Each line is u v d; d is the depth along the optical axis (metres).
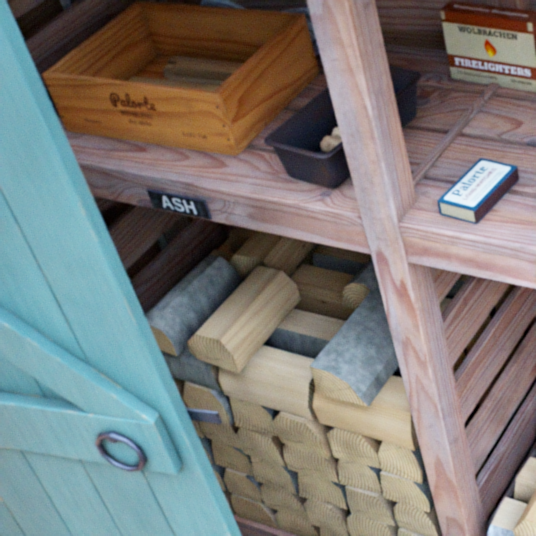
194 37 2.001
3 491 1.568
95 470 1.451
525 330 2.312
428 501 2.038
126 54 2.002
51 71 1.857
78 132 1.915
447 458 1.890
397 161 1.533
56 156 1.077
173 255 2.379
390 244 1.601
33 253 1.192
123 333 1.234
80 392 1.310
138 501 1.470
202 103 1.728
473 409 2.179
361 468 2.085
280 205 1.669
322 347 2.094
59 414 1.353
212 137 1.770
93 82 1.810
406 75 1.746
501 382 2.075
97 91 1.820
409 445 1.948
